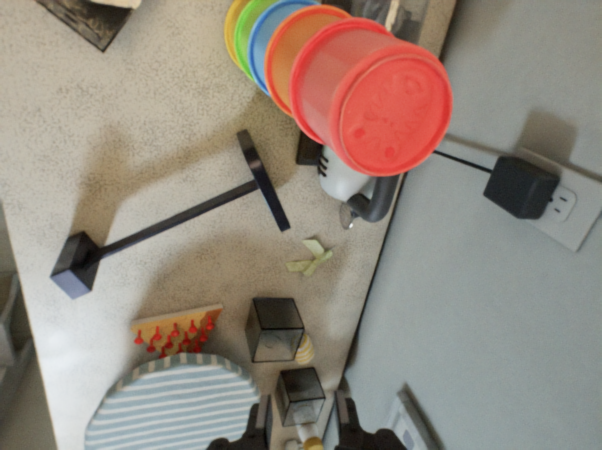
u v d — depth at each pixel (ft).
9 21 1.310
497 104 1.558
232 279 2.125
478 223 1.656
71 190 1.640
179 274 2.009
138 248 1.867
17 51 1.355
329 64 0.664
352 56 0.620
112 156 1.616
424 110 0.666
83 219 1.718
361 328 2.670
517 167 1.324
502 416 1.539
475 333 1.673
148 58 1.477
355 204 1.631
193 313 2.117
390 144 0.683
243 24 1.293
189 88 1.573
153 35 1.444
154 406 1.923
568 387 1.287
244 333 2.358
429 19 1.715
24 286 1.796
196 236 1.926
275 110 1.722
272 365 2.583
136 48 1.449
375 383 2.489
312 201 2.020
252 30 1.110
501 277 1.541
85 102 1.490
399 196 2.227
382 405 2.407
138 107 1.553
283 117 1.749
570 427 1.284
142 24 1.417
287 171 1.891
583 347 1.239
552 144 1.335
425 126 0.686
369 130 0.657
